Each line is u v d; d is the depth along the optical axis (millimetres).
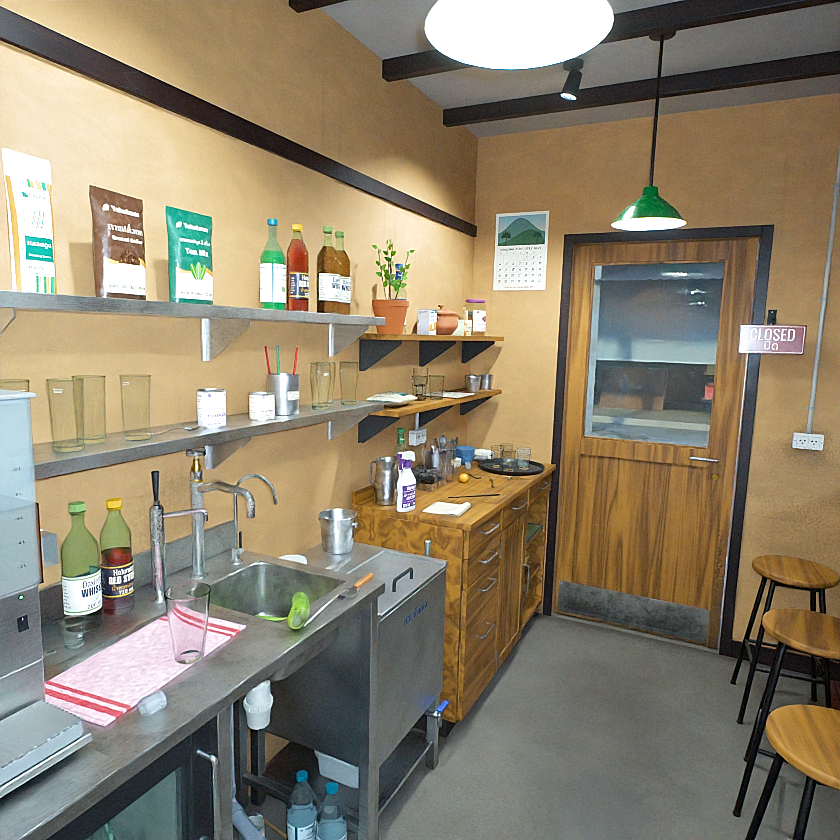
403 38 2309
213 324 1750
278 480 2128
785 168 2823
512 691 2802
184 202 1667
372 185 2479
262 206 1940
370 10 2114
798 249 2836
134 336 1562
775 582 2562
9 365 1295
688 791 2208
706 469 3165
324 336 2298
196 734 1128
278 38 1940
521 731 2520
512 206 3403
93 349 1464
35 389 1349
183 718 1084
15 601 985
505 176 3401
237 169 1831
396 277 2573
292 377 1906
